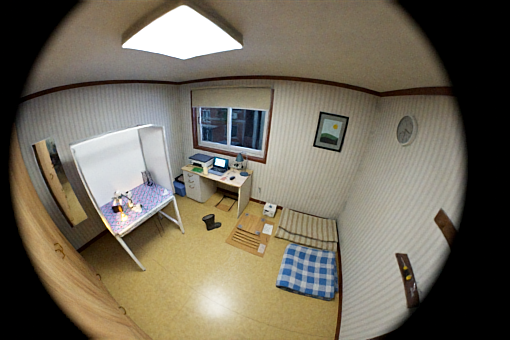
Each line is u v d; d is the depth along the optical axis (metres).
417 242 0.434
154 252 1.596
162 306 0.983
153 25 0.371
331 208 2.123
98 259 1.228
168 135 2.634
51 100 0.699
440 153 0.376
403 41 0.227
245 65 1.334
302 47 0.710
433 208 0.381
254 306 1.101
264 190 2.583
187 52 0.762
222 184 2.985
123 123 1.736
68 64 0.446
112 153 1.304
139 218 1.209
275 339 0.750
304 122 1.849
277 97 1.875
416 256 0.389
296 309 1.028
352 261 1.185
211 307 1.071
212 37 0.566
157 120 2.307
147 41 0.503
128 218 1.176
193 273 1.422
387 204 0.936
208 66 1.392
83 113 1.149
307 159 2.028
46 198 0.793
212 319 0.950
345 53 0.615
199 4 0.325
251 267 1.551
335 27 0.391
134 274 1.236
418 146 0.618
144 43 0.517
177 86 2.487
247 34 0.633
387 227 0.835
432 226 0.347
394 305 0.328
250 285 1.332
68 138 1.035
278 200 2.533
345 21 0.321
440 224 0.277
